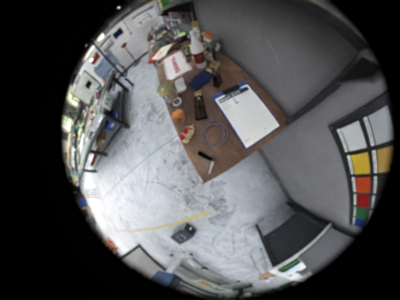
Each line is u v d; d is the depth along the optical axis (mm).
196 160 448
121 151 1371
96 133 716
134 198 1124
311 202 596
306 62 227
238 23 322
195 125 492
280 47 275
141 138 1436
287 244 442
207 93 539
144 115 1556
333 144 277
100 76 1114
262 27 255
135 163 1315
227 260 801
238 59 579
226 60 616
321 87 233
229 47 553
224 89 543
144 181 1236
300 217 698
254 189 1219
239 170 1295
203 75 554
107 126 1061
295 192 873
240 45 458
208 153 456
